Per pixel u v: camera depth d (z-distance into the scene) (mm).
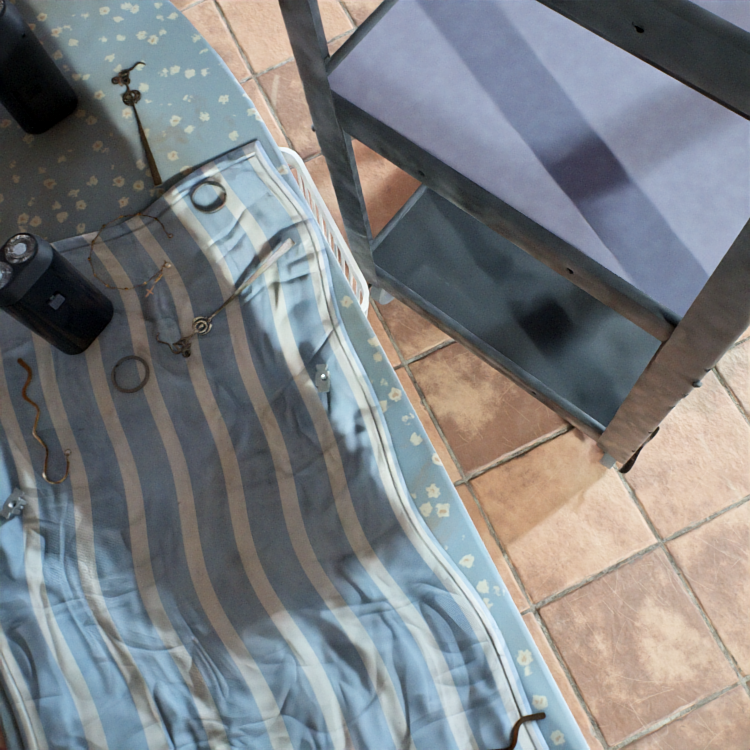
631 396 1092
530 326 1389
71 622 631
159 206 734
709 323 803
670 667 1387
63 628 630
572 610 1429
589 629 1417
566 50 987
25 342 707
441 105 980
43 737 607
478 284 1420
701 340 840
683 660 1388
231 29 1881
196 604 626
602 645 1407
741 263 690
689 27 533
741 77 537
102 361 695
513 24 1005
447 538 624
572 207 924
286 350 682
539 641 1419
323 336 682
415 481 640
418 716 587
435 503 633
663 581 1429
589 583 1441
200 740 596
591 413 1334
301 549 631
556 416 1535
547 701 583
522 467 1512
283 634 614
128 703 609
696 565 1432
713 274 731
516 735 576
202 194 734
